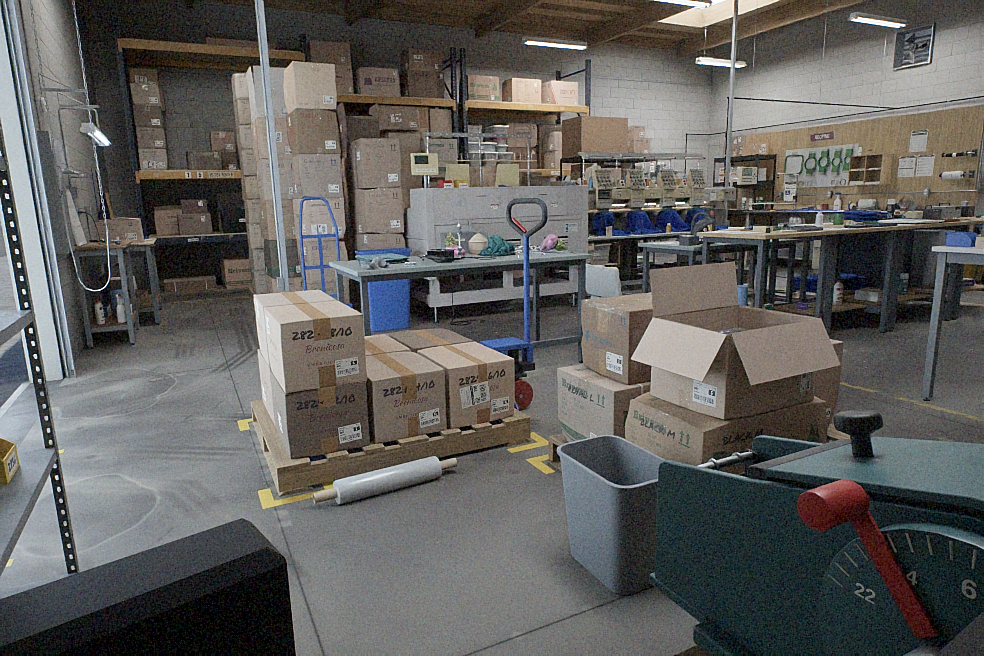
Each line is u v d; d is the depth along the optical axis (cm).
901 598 26.8
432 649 167.8
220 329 617.4
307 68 584.0
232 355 507.4
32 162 419.5
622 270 764.6
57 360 445.9
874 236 634.4
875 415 33.6
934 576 25.7
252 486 268.6
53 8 617.2
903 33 1045.3
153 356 511.4
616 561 185.2
